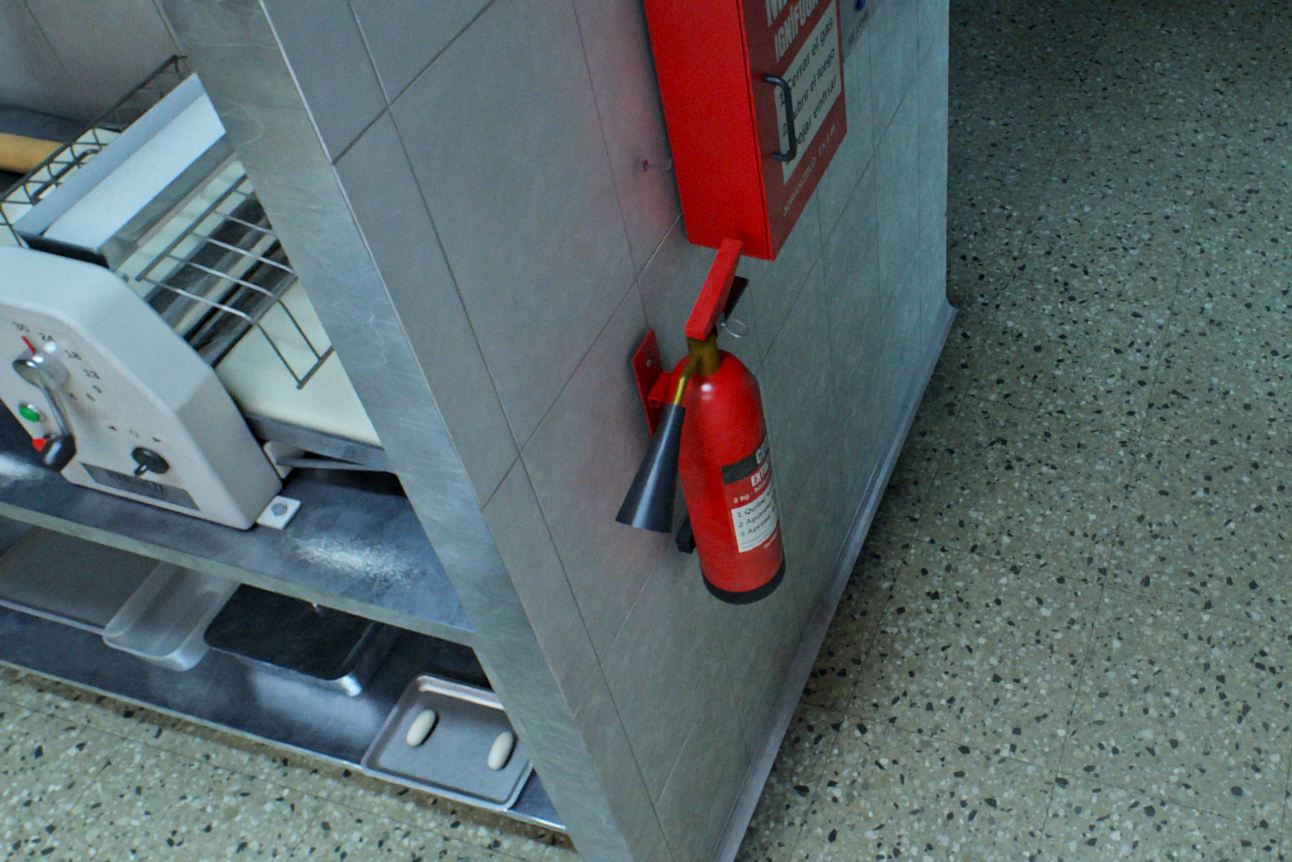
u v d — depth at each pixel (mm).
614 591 1506
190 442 1437
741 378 1419
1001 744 2318
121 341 1355
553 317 1224
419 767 2016
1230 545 2627
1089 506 2681
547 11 1099
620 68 1247
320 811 2192
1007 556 2590
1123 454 2777
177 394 1406
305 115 848
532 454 1243
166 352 1398
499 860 2147
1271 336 3031
